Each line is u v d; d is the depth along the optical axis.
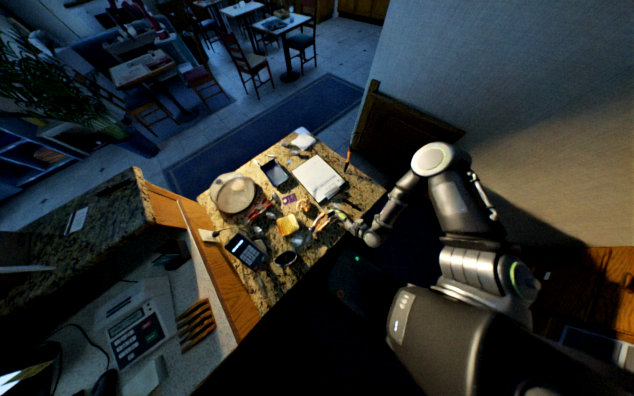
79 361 0.430
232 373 1.022
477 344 0.175
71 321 0.479
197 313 0.420
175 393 0.382
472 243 0.253
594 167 0.664
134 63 1.896
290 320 1.125
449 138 0.961
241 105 2.527
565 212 0.821
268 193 0.807
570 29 0.528
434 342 0.218
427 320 0.248
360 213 0.708
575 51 0.545
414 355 0.239
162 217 0.515
